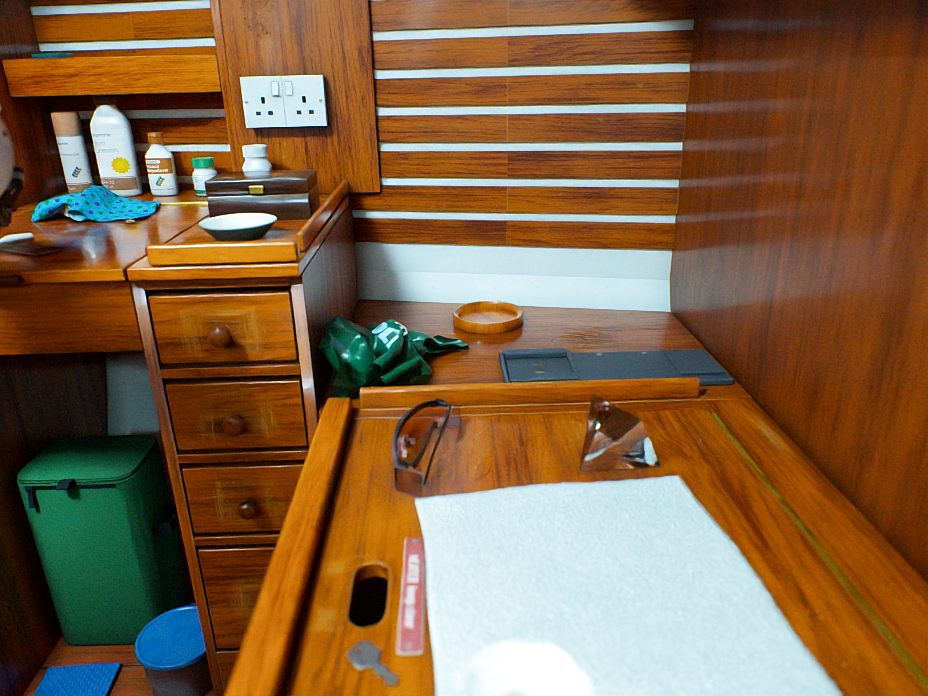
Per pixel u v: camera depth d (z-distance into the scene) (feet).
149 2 4.265
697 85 3.711
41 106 4.450
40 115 4.436
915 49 2.004
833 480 2.501
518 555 2.133
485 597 1.964
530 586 1.999
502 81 4.018
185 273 2.805
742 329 3.235
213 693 3.873
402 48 4.058
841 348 2.426
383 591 3.398
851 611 1.900
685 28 3.755
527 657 1.082
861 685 1.675
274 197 3.568
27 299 2.873
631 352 3.553
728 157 3.336
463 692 1.004
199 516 3.284
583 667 1.731
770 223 2.927
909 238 2.054
